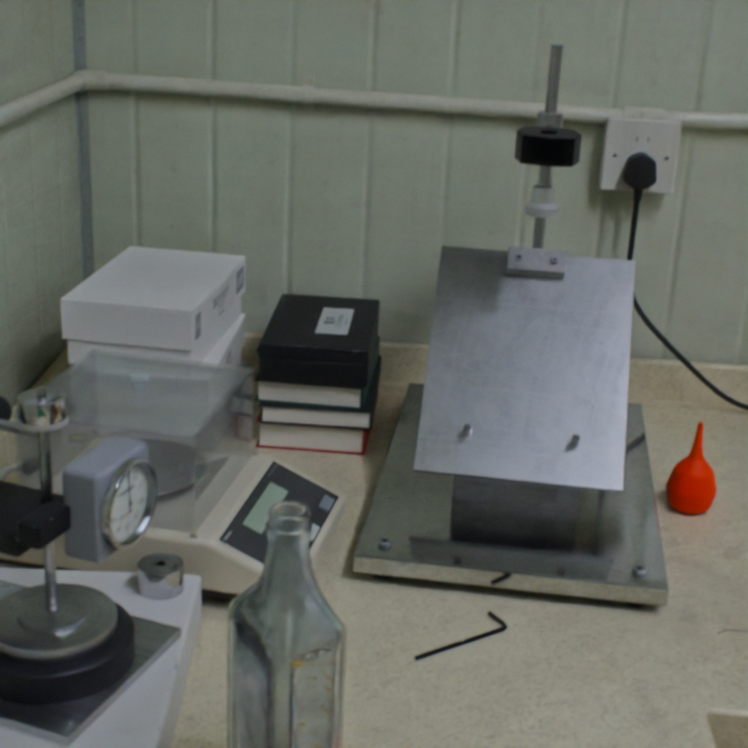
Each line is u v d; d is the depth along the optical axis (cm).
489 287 131.3
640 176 148.8
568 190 155.6
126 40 153.0
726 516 132.5
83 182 159.3
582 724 98.2
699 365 160.6
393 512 123.4
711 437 151.9
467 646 107.6
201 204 159.5
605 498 128.4
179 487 114.3
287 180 157.7
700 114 149.8
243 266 148.6
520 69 151.0
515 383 126.6
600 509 126.0
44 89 138.5
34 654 88.8
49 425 86.1
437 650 106.2
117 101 155.7
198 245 161.4
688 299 159.4
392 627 109.8
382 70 152.2
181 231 160.9
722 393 158.0
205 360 136.8
